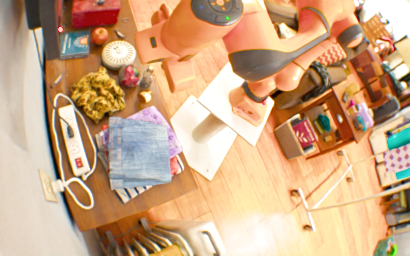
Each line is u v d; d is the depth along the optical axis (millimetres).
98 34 663
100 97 622
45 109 594
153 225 1143
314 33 357
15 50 260
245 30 309
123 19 816
